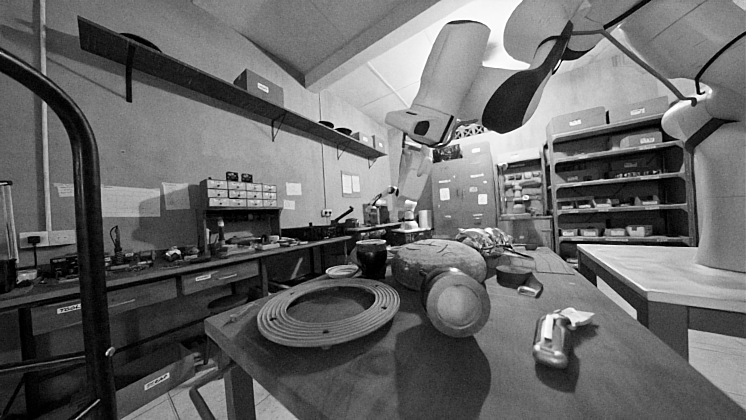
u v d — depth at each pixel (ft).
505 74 1.004
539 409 0.513
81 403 3.484
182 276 3.659
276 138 7.814
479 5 6.321
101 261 1.098
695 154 1.276
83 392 3.634
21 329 3.247
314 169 9.383
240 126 6.698
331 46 7.656
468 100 1.132
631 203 8.144
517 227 8.752
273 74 7.809
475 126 12.348
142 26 4.792
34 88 0.874
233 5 5.869
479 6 6.354
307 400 0.592
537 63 1.028
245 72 5.927
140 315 4.563
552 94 10.065
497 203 11.162
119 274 3.161
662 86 7.804
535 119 10.524
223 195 5.435
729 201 1.120
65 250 3.772
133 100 4.636
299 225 8.526
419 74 9.573
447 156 11.856
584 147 9.458
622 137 8.294
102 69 4.250
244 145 6.785
